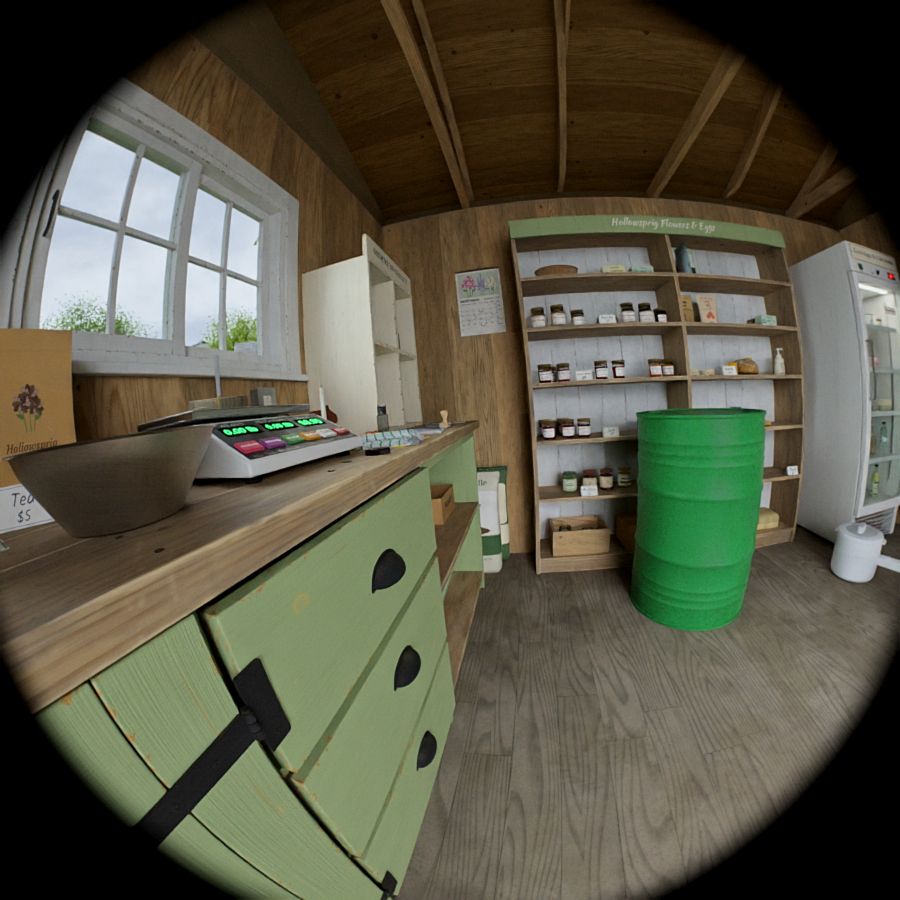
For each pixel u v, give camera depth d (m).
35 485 0.130
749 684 0.667
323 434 0.558
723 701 0.655
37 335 0.233
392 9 0.467
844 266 0.851
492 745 0.742
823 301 1.095
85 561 0.134
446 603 1.409
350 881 0.194
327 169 1.263
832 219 1.177
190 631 0.156
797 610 0.871
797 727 0.424
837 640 0.608
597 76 0.946
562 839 0.412
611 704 0.809
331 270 1.122
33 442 0.240
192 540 0.185
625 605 1.332
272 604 0.239
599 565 1.713
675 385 1.616
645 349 1.743
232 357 0.887
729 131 0.992
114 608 0.105
